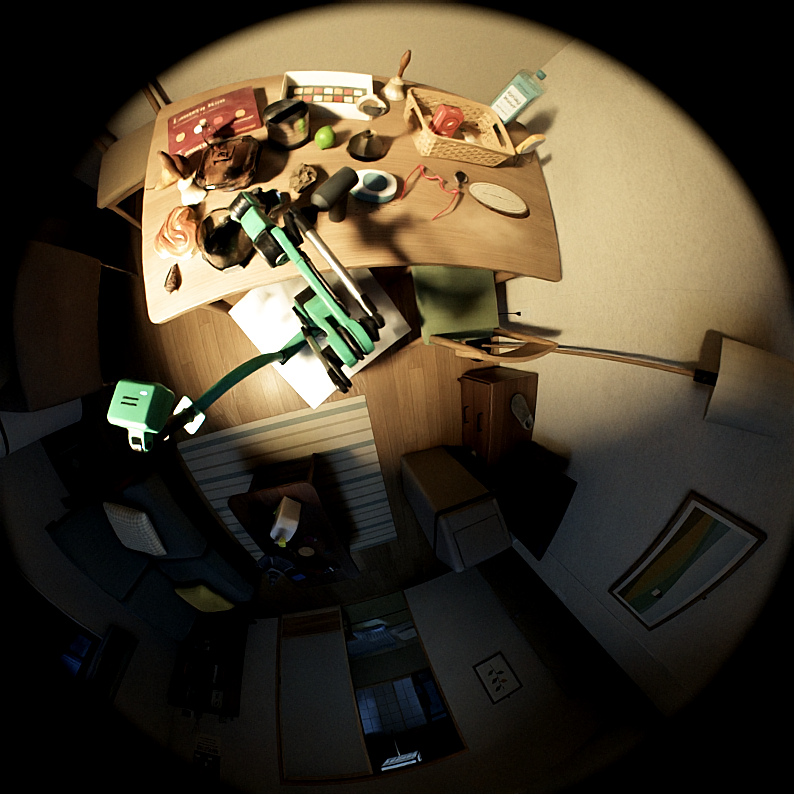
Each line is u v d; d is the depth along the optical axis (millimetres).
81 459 571
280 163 248
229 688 682
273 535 724
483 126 277
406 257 434
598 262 528
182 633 604
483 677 1003
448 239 442
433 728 1242
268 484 1058
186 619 704
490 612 1642
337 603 1956
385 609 2333
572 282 688
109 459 715
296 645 1422
